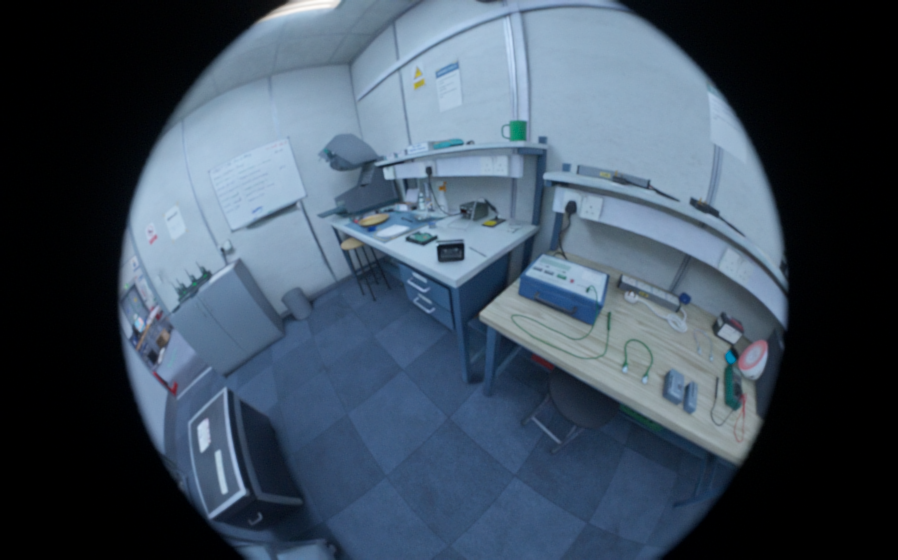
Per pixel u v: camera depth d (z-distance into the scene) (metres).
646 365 0.425
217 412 0.549
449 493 0.736
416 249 0.873
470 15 0.452
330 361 1.440
